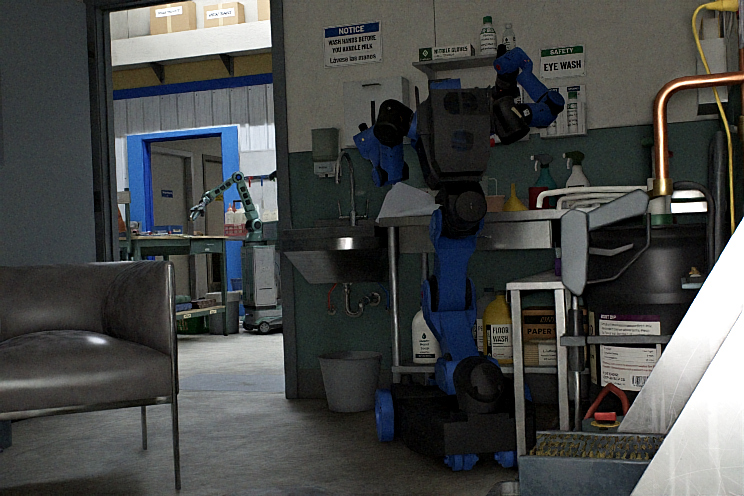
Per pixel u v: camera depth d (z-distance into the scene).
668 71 3.824
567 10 3.959
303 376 4.407
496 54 3.866
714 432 0.795
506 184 4.062
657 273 2.131
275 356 6.199
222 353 6.508
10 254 4.089
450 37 4.136
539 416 3.744
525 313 3.808
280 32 4.405
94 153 4.774
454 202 2.993
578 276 1.701
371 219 4.259
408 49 4.204
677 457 0.805
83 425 3.946
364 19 4.273
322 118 4.353
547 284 2.222
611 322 2.210
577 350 1.707
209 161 13.087
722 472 0.793
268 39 9.605
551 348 3.513
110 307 3.028
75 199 4.547
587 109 3.938
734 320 1.526
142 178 10.491
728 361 0.790
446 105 3.074
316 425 3.741
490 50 3.941
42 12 4.359
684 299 2.113
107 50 4.853
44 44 4.364
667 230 2.135
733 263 1.525
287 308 4.418
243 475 2.959
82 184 4.605
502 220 3.488
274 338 7.448
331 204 4.345
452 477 2.830
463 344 3.217
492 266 4.089
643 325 2.148
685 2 3.797
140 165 10.497
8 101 4.113
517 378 2.259
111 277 3.302
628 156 3.884
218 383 5.016
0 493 2.853
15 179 4.138
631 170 3.881
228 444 3.442
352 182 4.239
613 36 3.896
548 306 3.952
